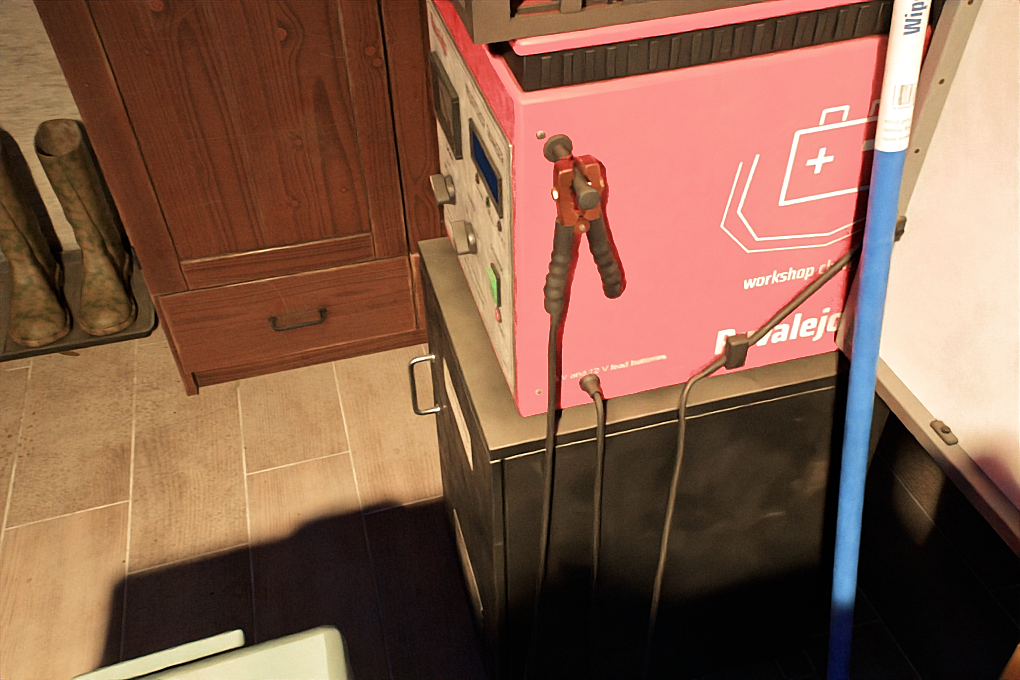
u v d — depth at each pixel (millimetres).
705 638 1366
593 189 709
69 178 2014
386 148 1688
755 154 836
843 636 1059
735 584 1290
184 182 1634
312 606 1589
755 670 1504
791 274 951
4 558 1677
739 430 1066
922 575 1636
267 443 1860
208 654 792
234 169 1643
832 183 886
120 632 1565
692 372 1008
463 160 995
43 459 1840
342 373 2007
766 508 1188
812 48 789
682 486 1106
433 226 1827
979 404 841
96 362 2039
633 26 722
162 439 1872
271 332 1885
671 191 836
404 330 1981
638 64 752
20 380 2001
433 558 1655
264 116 1596
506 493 1020
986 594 1613
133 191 1612
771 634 1414
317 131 1640
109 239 2145
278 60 1543
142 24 1456
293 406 1935
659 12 720
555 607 1199
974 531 1706
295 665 768
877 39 799
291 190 1699
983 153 779
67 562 1666
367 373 2007
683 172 826
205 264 1741
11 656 1542
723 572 1261
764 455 1112
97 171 2204
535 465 1002
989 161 774
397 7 1533
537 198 798
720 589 1288
